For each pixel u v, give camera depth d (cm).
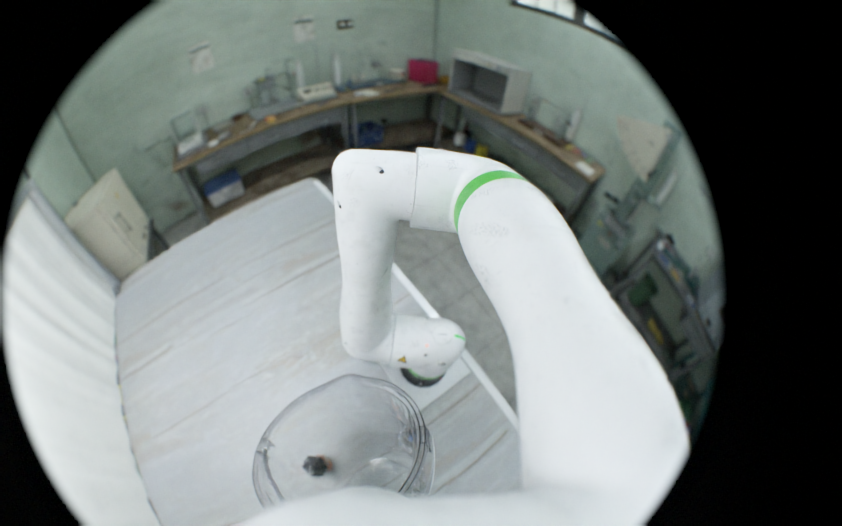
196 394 78.6
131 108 125.1
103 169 144.4
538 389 11.3
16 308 29.2
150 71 111.0
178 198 227.5
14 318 27.4
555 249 15.7
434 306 185.1
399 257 208.2
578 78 119.7
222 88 168.8
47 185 72.8
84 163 123.6
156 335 90.5
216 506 58.4
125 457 58.0
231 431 72.6
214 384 80.7
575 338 10.6
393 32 192.9
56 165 81.2
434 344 59.7
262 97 185.5
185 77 138.1
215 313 95.3
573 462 7.0
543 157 169.0
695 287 88.5
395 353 60.9
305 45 172.6
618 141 124.4
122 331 91.4
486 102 199.2
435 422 73.5
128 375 80.6
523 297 15.9
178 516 53.8
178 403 76.4
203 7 89.4
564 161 151.0
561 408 9.1
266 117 181.0
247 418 75.1
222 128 184.0
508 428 70.2
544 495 6.4
